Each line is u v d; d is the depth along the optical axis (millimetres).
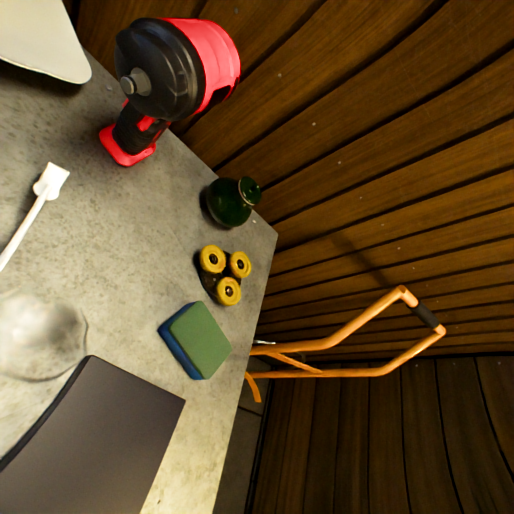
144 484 327
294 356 1663
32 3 392
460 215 653
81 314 339
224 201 487
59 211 348
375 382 1398
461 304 935
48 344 310
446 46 421
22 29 378
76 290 341
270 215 765
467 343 1143
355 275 902
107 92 434
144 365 378
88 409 304
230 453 1484
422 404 1224
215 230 528
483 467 1032
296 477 1392
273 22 433
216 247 482
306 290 1034
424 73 448
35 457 275
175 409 373
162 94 264
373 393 1376
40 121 360
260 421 1682
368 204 675
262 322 1360
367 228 731
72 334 327
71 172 369
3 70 356
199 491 391
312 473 1355
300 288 1030
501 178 557
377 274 879
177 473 375
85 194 375
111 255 381
